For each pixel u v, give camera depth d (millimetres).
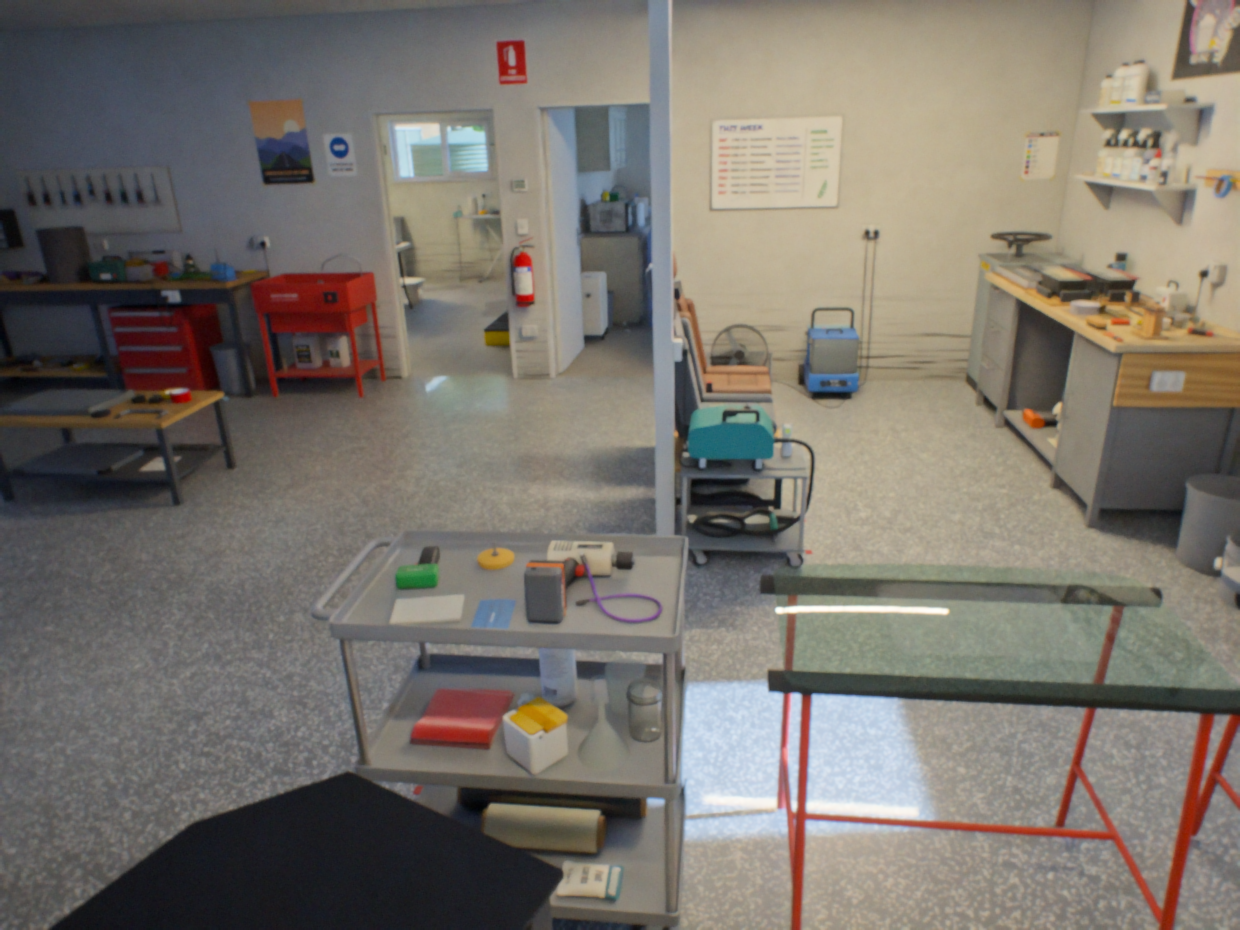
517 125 6188
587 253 8592
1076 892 2148
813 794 2492
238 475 5067
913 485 4606
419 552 2115
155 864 1304
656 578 1953
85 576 3920
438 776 1875
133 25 6260
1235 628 3228
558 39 5947
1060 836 2016
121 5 5441
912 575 3686
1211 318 4107
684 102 5996
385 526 4328
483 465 5094
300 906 1224
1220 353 3676
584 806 2233
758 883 2204
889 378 6518
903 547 3933
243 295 6925
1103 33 5342
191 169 6599
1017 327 5218
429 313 9649
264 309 6351
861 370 6522
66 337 7259
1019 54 5641
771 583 2078
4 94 6563
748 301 6448
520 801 2254
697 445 3596
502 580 1967
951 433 5361
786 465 3694
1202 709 1612
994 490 4510
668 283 3517
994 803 2437
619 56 5940
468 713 2066
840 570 3748
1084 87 5616
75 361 7031
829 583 2063
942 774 2552
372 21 6052
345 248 6678
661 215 3422
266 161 6504
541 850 2167
